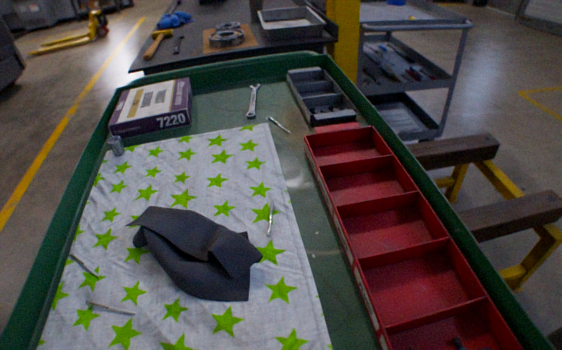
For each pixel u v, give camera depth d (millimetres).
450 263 407
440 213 453
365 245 445
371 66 1813
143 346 353
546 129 2067
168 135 708
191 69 904
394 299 378
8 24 6850
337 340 350
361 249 440
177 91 779
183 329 370
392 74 1673
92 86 3286
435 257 417
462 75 2808
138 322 378
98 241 484
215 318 380
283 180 563
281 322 371
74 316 385
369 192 523
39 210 1803
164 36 1239
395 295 382
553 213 956
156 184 580
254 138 667
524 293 1183
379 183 537
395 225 467
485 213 958
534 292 1180
